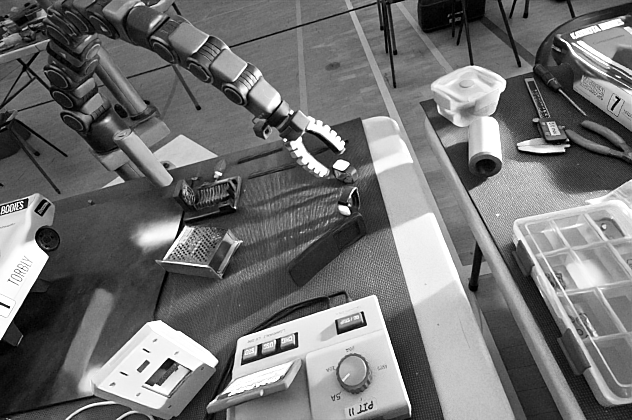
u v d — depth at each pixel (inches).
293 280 18.26
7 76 195.76
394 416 12.66
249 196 25.53
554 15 92.56
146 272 22.45
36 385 18.68
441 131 25.27
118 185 31.00
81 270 24.11
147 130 34.26
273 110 20.28
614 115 21.81
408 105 80.26
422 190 22.11
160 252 23.41
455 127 25.21
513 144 22.62
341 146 22.89
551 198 19.09
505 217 18.97
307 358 13.82
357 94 89.22
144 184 30.10
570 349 13.15
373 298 15.73
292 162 27.09
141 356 13.39
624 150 19.74
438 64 89.68
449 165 22.99
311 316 15.91
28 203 23.23
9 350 20.79
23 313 22.63
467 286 47.25
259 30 143.71
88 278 23.39
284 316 18.14
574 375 13.37
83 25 20.21
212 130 94.81
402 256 19.06
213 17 175.47
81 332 20.39
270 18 151.32
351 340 14.15
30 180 100.80
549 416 35.74
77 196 31.42
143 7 18.87
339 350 13.71
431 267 18.18
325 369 13.35
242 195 25.81
